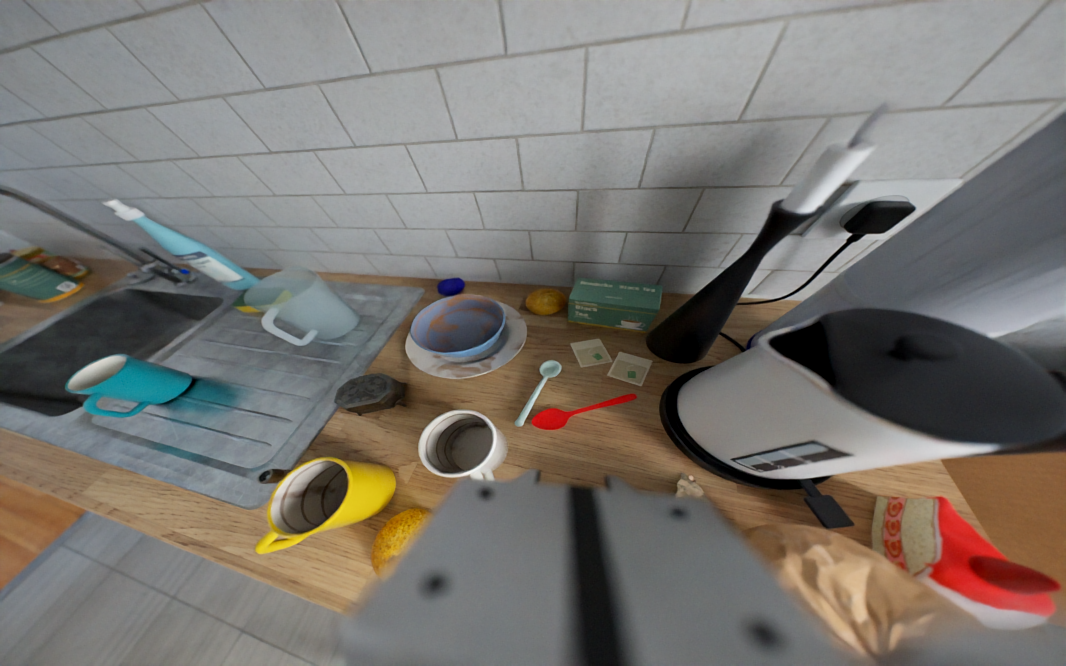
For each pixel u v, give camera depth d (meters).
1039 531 0.290
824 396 0.175
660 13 0.221
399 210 0.465
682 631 0.064
